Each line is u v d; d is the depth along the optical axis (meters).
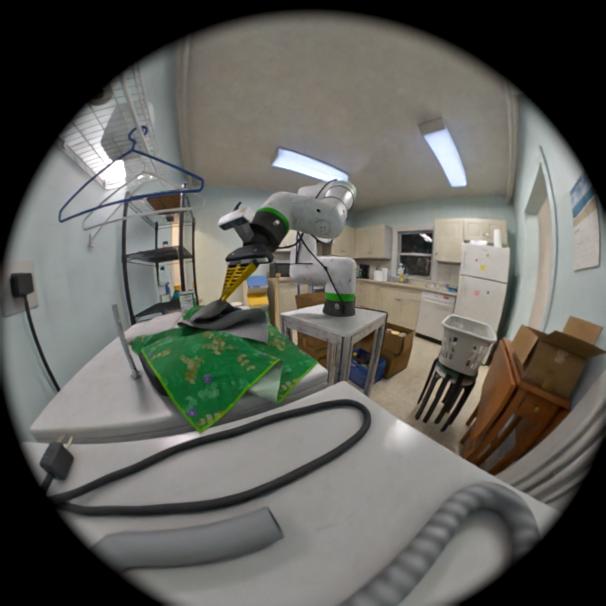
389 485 0.081
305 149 1.340
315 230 0.374
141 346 0.243
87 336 0.223
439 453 0.096
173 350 0.185
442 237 1.929
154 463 0.073
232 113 0.607
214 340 0.228
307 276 0.687
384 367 1.457
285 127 0.930
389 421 0.148
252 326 0.302
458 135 0.493
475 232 1.426
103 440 0.068
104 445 0.055
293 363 0.259
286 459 0.112
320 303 1.389
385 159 1.349
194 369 0.172
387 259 3.301
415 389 1.300
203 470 0.086
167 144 0.518
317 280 0.679
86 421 0.060
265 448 0.121
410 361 1.799
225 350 0.220
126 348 0.156
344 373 0.536
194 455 0.097
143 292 0.721
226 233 2.394
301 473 0.095
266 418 0.149
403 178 1.687
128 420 0.098
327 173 1.742
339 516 0.063
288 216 0.340
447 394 0.979
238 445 0.119
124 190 0.304
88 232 0.175
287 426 0.148
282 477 0.090
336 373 0.560
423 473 0.082
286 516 0.063
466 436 0.622
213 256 2.404
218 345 0.222
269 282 2.975
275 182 2.191
